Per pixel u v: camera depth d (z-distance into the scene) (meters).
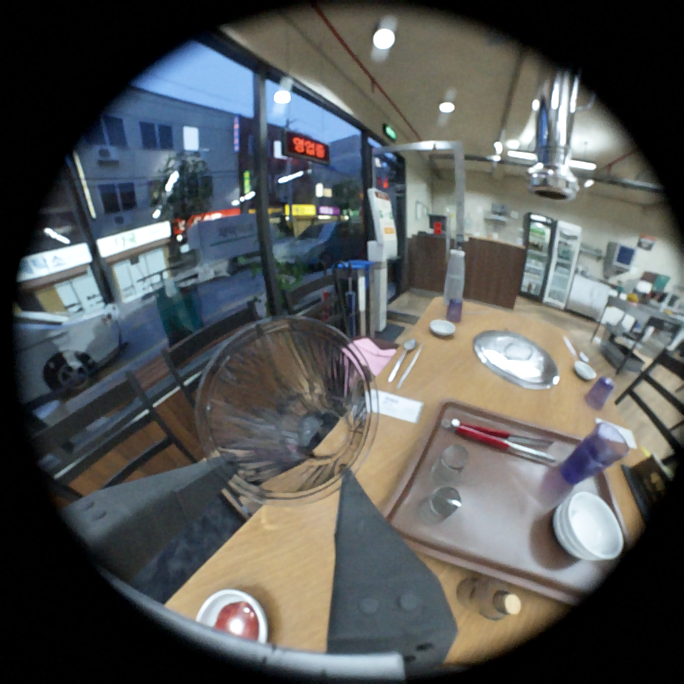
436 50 0.515
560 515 0.134
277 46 0.400
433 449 0.326
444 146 1.224
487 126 1.308
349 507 0.057
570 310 3.018
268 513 0.227
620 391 0.970
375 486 0.277
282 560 0.162
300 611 0.104
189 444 0.837
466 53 0.487
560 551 0.107
